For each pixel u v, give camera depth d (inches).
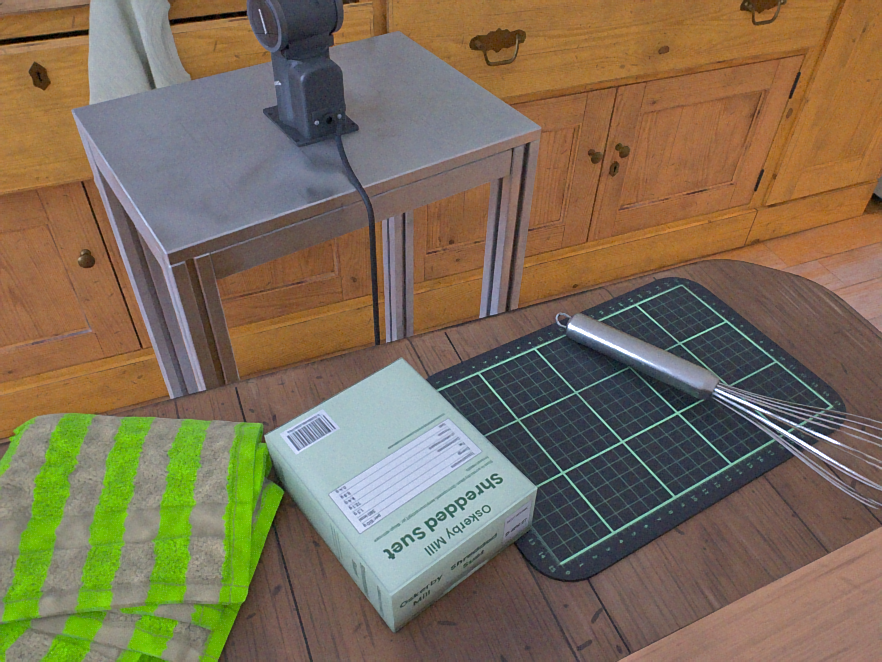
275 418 20.01
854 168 80.61
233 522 16.48
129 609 15.01
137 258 39.51
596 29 56.14
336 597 16.48
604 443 19.60
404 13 49.60
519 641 15.90
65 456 17.29
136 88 43.01
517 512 16.47
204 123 34.06
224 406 20.25
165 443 17.82
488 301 42.33
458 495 16.28
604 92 61.47
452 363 21.67
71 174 46.90
